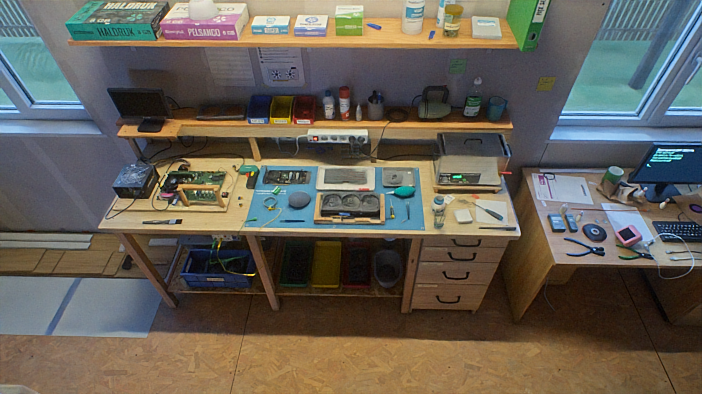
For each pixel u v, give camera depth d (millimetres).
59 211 2861
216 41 1644
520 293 2441
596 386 2283
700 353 2403
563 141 2263
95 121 2252
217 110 2106
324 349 2437
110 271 2794
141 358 2409
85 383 2316
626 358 2386
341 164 2205
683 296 2381
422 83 2016
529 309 2600
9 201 2794
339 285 2500
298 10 1765
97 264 2823
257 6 1757
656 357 2389
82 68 2007
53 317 2586
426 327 2524
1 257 2850
